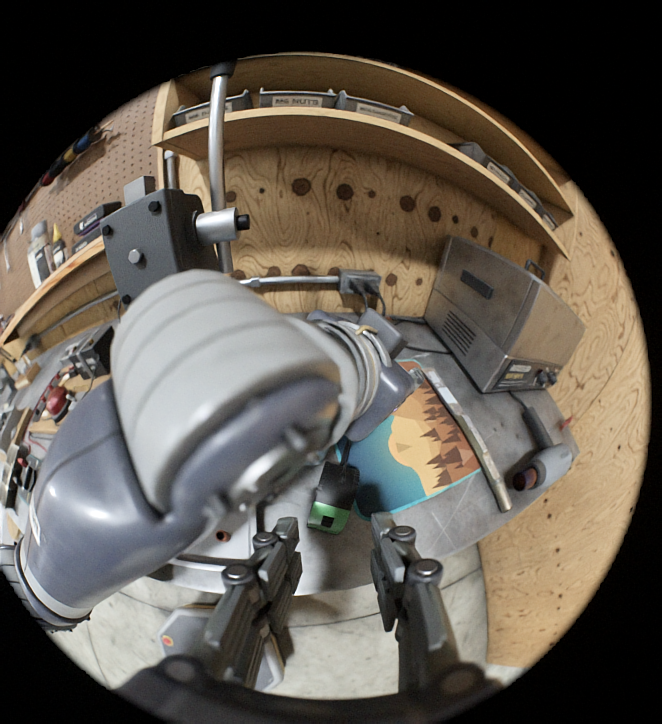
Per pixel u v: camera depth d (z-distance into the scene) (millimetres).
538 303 180
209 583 174
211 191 123
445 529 214
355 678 363
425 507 238
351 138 164
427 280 492
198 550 196
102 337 237
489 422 326
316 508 190
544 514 386
